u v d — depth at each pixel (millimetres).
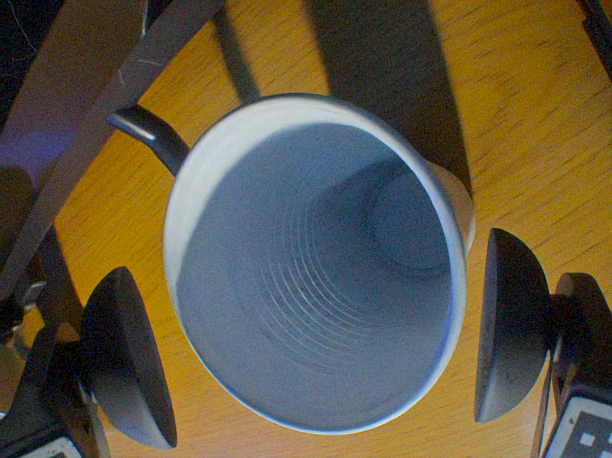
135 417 64
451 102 151
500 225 148
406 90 159
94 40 105
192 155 89
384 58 162
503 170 144
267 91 193
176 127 228
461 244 63
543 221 139
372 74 166
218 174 98
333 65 174
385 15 158
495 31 136
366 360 105
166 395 96
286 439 219
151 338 101
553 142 132
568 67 124
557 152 132
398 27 156
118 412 64
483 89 143
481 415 66
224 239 111
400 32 156
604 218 125
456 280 63
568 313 68
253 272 120
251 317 112
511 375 61
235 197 109
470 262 156
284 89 188
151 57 128
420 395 69
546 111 132
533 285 64
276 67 189
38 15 84
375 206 171
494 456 157
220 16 202
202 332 101
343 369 103
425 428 174
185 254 102
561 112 129
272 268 126
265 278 123
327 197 146
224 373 96
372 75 166
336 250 154
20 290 251
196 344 98
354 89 171
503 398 62
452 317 64
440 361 66
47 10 84
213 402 245
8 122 113
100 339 65
